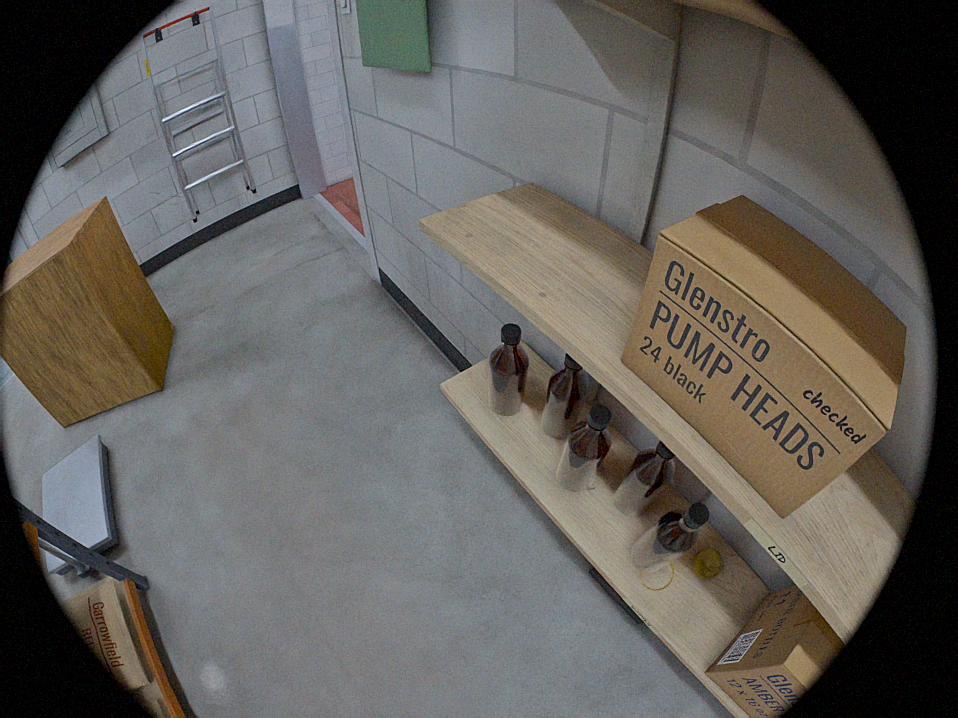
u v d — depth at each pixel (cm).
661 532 54.0
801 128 26.4
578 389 70.2
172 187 183.1
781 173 31.8
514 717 76.1
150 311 145.9
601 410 60.4
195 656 81.0
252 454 127.4
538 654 87.5
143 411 139.0
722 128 35.2
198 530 108.6
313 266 191.6
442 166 91.4
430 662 87.2
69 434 130.1
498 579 101.8
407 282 150.4
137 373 133.6
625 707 74.4
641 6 26.4
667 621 56.3
